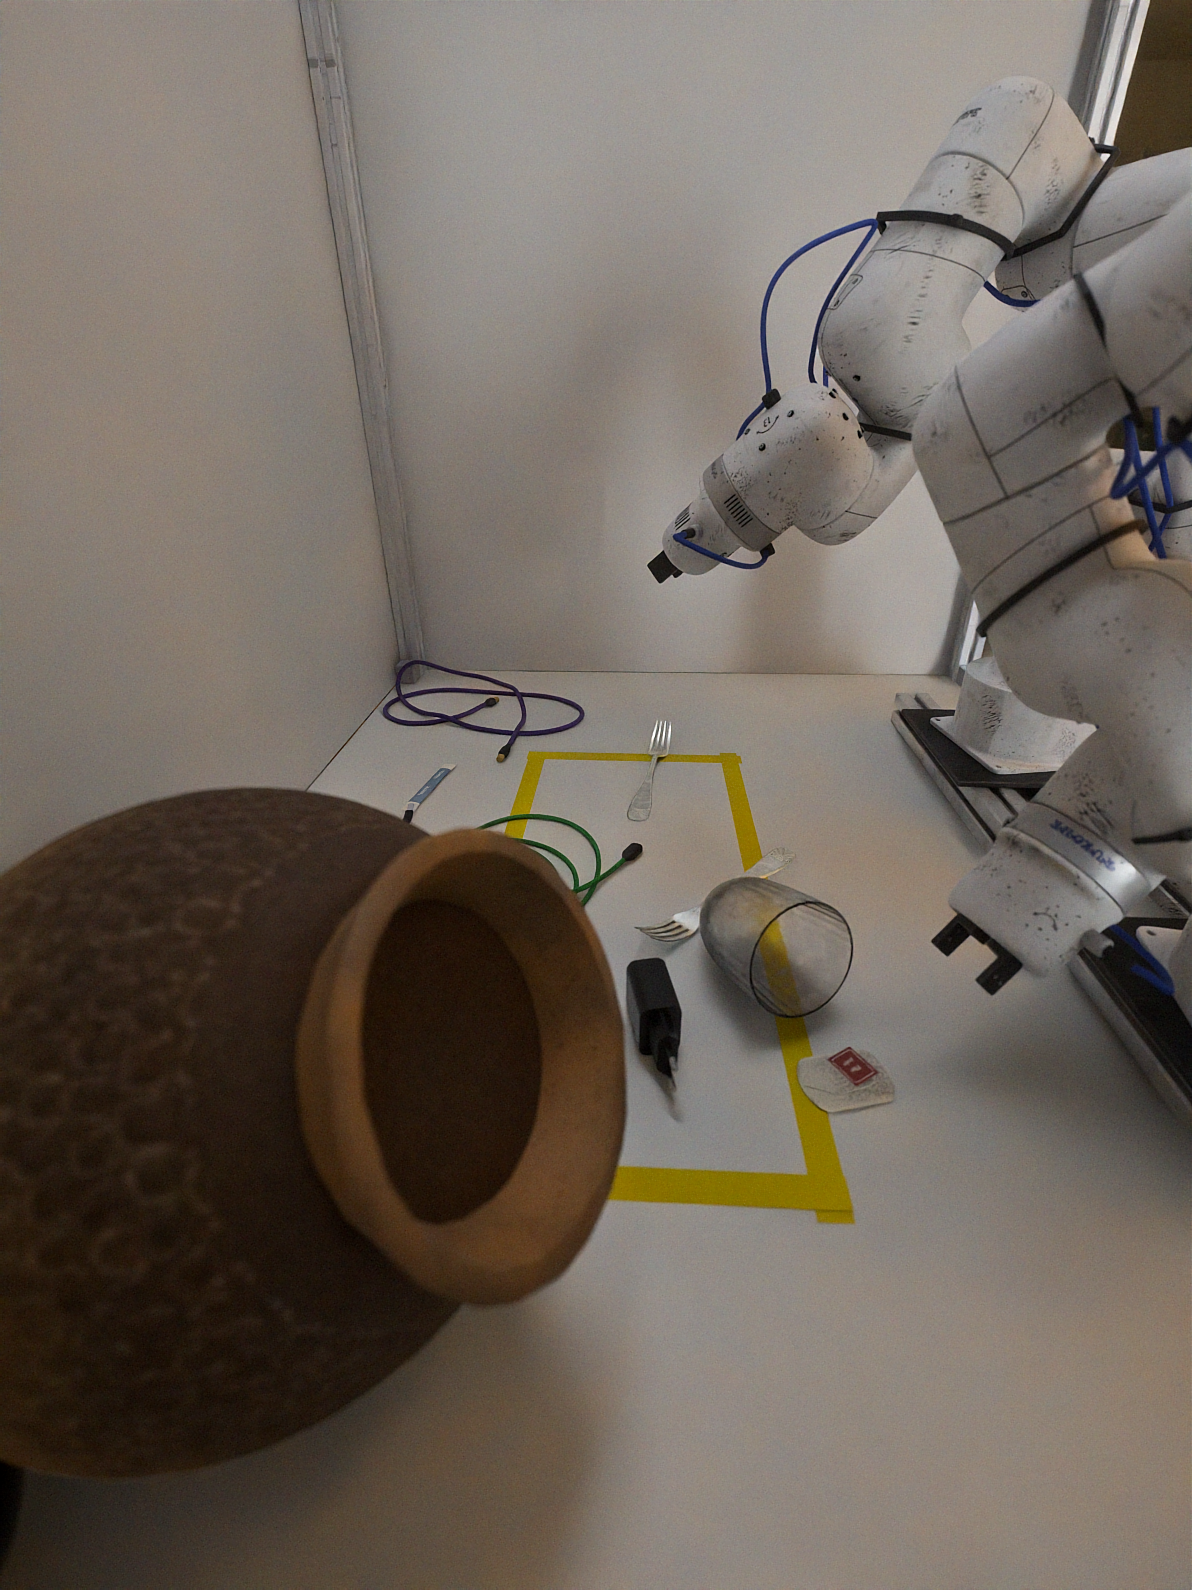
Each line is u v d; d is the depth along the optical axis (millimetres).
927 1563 265
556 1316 336
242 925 220
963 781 688
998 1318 334
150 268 523
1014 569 364
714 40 749
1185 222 234
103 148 476
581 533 997
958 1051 467
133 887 227
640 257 842
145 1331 190
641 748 862
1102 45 726
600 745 870
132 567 510
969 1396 308
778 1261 356
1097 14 723
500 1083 273
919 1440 296
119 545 497
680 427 926
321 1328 207
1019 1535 271
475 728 907
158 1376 193
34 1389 190
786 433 505
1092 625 337
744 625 1047
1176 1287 344
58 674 448
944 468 364
